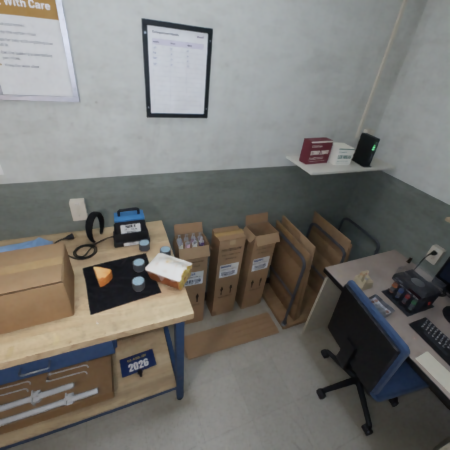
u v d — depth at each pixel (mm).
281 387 1764
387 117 1904
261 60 1389
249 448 1468
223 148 1588
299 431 1562
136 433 1469
